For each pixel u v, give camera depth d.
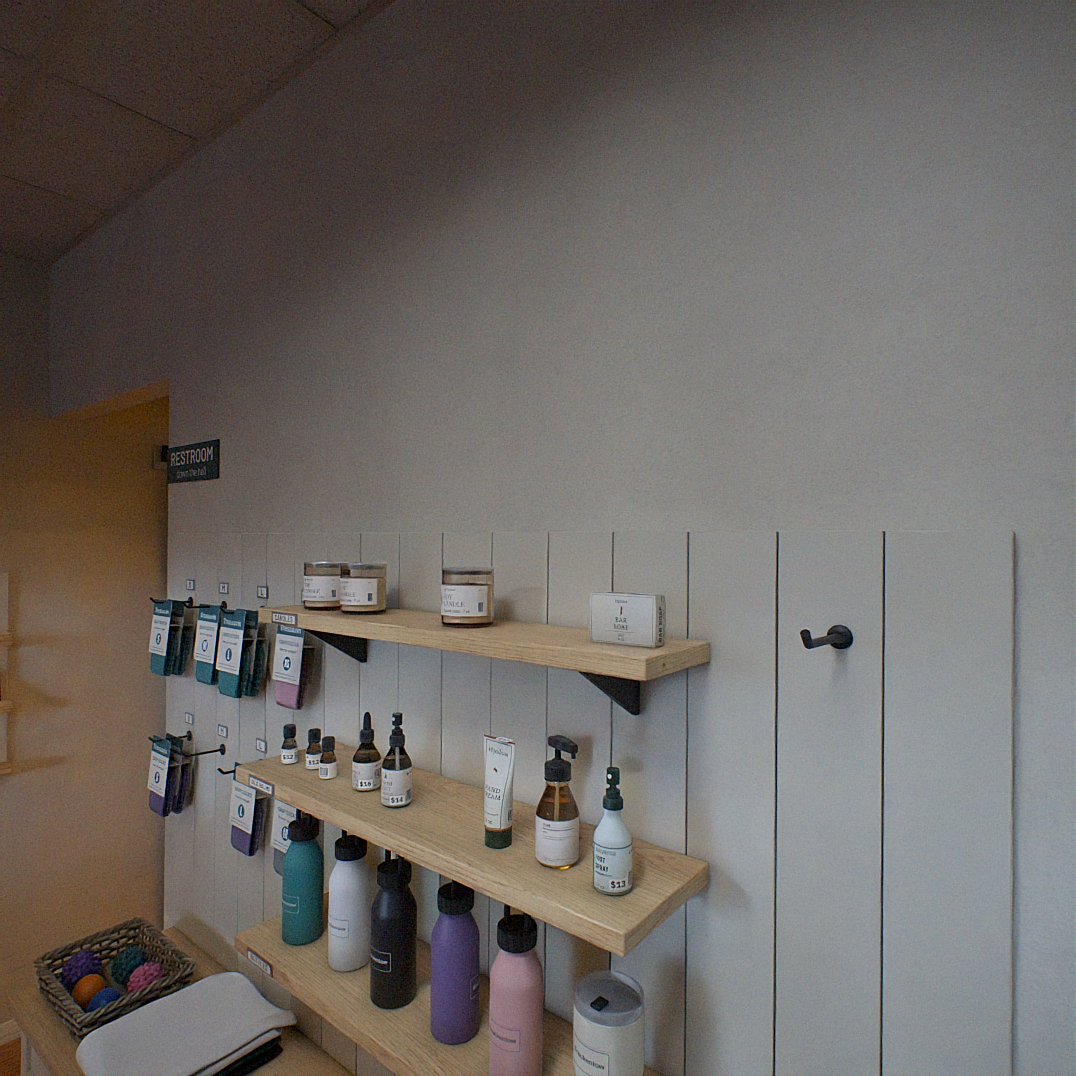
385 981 1.015
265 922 1.245
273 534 1.521
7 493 2.474
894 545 0.729
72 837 2.638
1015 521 0.678
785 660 0.802
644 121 0.950
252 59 1.465
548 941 1.021
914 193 0.737
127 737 2.789
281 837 1.400
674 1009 0.889
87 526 2.674
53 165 1.886
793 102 0.820
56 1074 1.334
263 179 1.597
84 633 2.667
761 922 0.817
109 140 1.765
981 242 0.698
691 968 0.874
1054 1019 0.656
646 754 0.918
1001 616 0.669
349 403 1.377
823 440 0.795
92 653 2.689
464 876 0.845
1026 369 0.674
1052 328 0.661
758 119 0.847
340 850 1.113
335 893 1.105
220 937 1.658
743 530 0.855
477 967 0.967
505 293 1.112
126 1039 1.307
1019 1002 0.673
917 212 0.735
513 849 0.889
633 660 0.741
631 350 0.960
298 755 1.270
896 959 0.725
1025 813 0.671
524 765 1.053
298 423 1.495
